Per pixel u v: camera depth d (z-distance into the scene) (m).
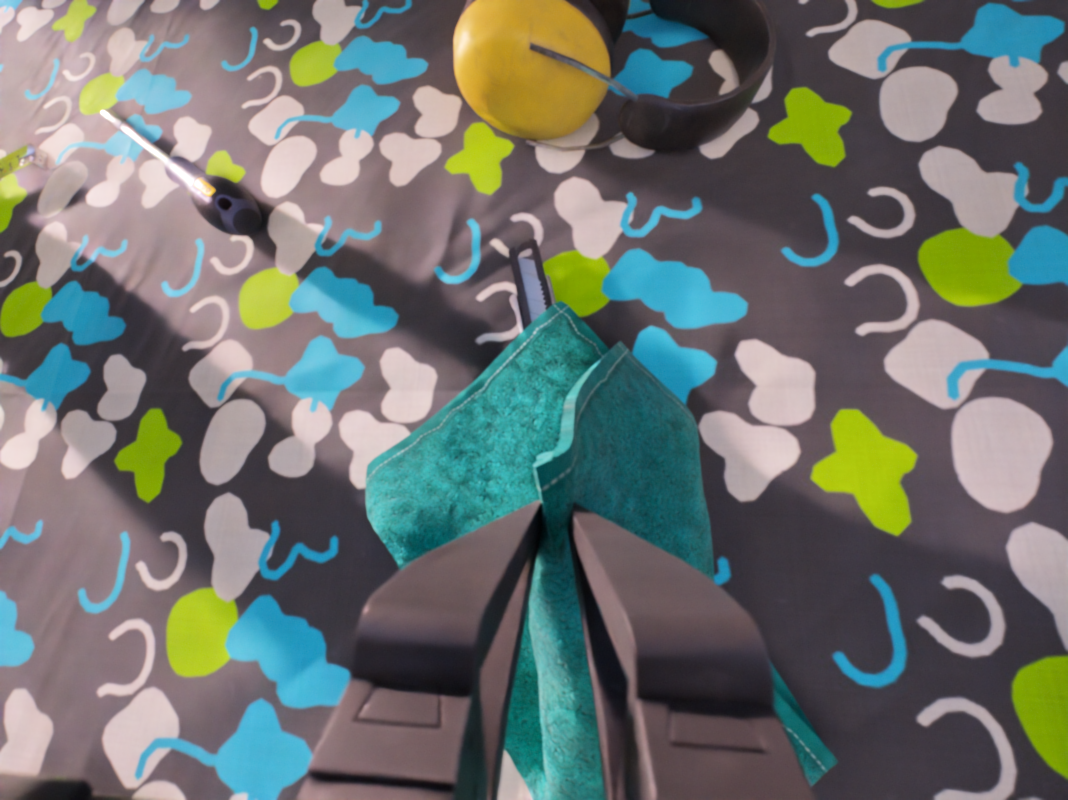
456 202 0.303
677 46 0.306
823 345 0.239
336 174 0.327
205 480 0.279
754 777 0.053
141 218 0.348
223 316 0.310
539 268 0.270
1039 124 0.251
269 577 0.256
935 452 0.217
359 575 0.248
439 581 0.078
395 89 0.339
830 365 0.236
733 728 0.058
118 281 0.334
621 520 0.173
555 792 0.162
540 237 0.285
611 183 0.287
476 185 0.303
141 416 0.299
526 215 0.291
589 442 0.160
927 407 0.223
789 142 0.273
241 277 0.316
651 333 0.256
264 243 0.321
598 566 0.088
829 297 0.245
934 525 0.210
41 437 0.308
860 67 0.279
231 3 0.399
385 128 0.330
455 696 0.063
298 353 0.292
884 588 0.206
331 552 0.254
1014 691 0.189
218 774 0.233
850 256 0.249
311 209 0.322
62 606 0.272
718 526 0.225
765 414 0.235
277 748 0.231
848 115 0.272
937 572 0.205
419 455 0.253
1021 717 0.187
